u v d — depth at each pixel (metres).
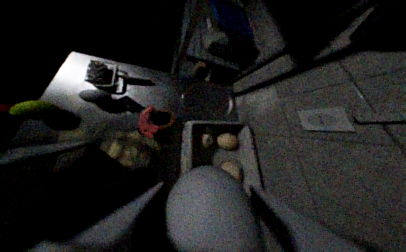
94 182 0.236
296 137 0.304
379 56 0.203
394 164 0.176
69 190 0.219
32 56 0.941
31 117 0.226
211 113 0.455
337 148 0.233
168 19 1.858
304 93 0.303
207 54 0.478
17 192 0.134
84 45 1.148
